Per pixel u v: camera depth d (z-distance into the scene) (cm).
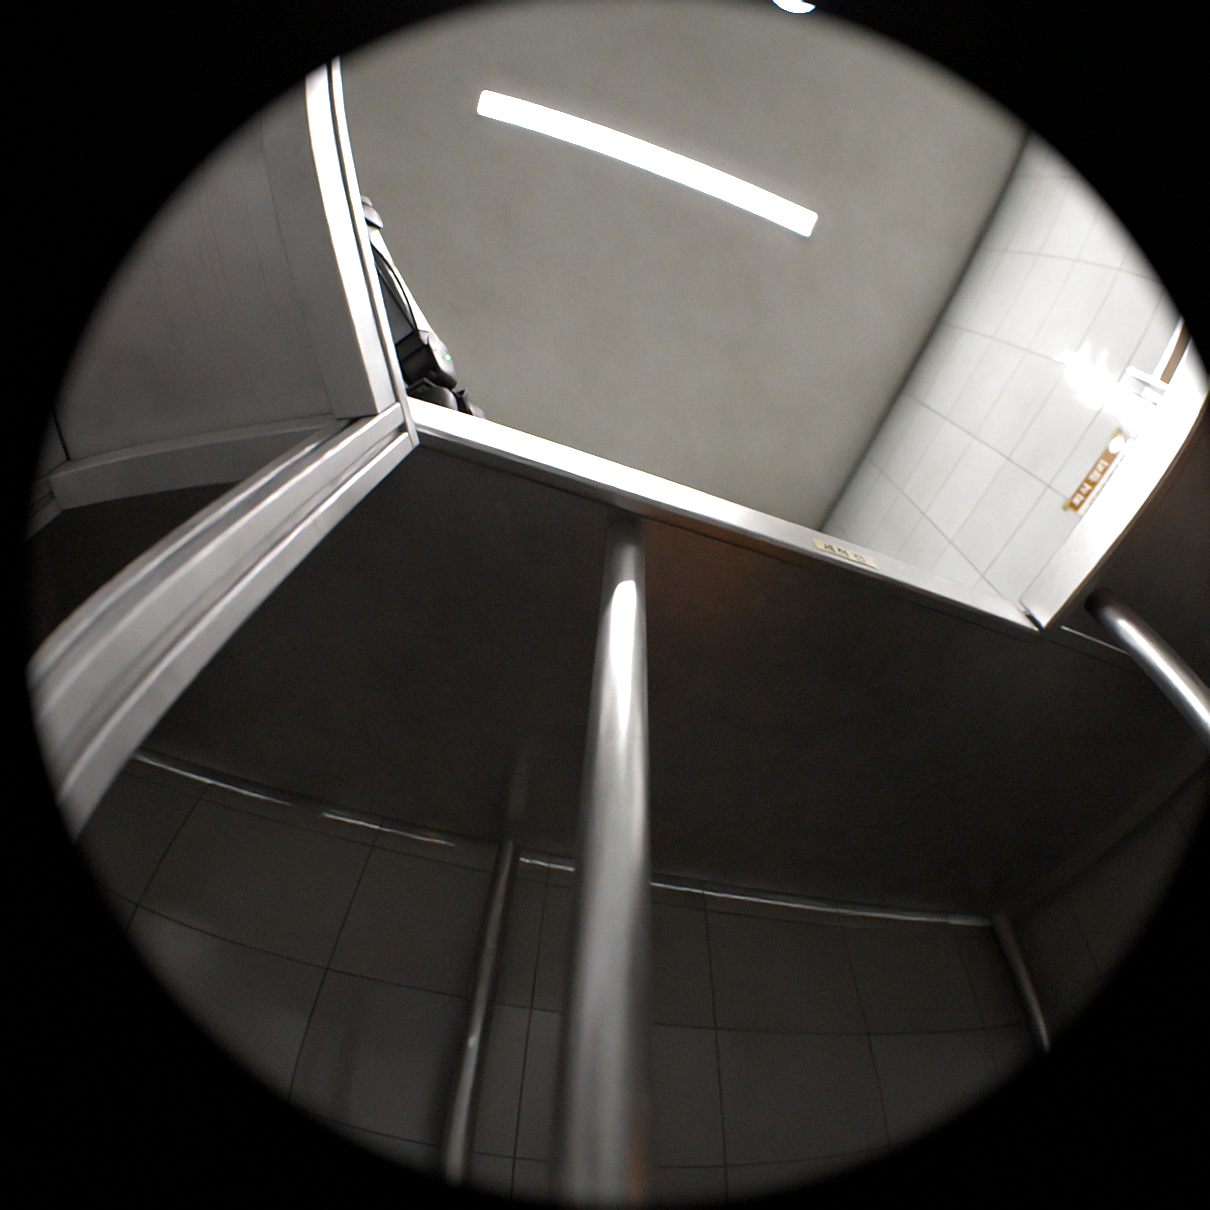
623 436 226.6
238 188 31.5
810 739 75.0
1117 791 84.8
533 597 61.5
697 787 81.4
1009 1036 88.2
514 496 54.4
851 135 163.0
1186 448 45.6
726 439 226.9
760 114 160.8
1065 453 127.7
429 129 162.9
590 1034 18.0
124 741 16.6
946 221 176.9
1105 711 72.6
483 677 68.7
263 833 79.0
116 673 16.6
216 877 71.0
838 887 100.1
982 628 63.6
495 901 77.0
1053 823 89.6
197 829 75.1
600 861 23.8
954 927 107.5
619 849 24.3
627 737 29.9
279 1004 61.7
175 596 19.6
